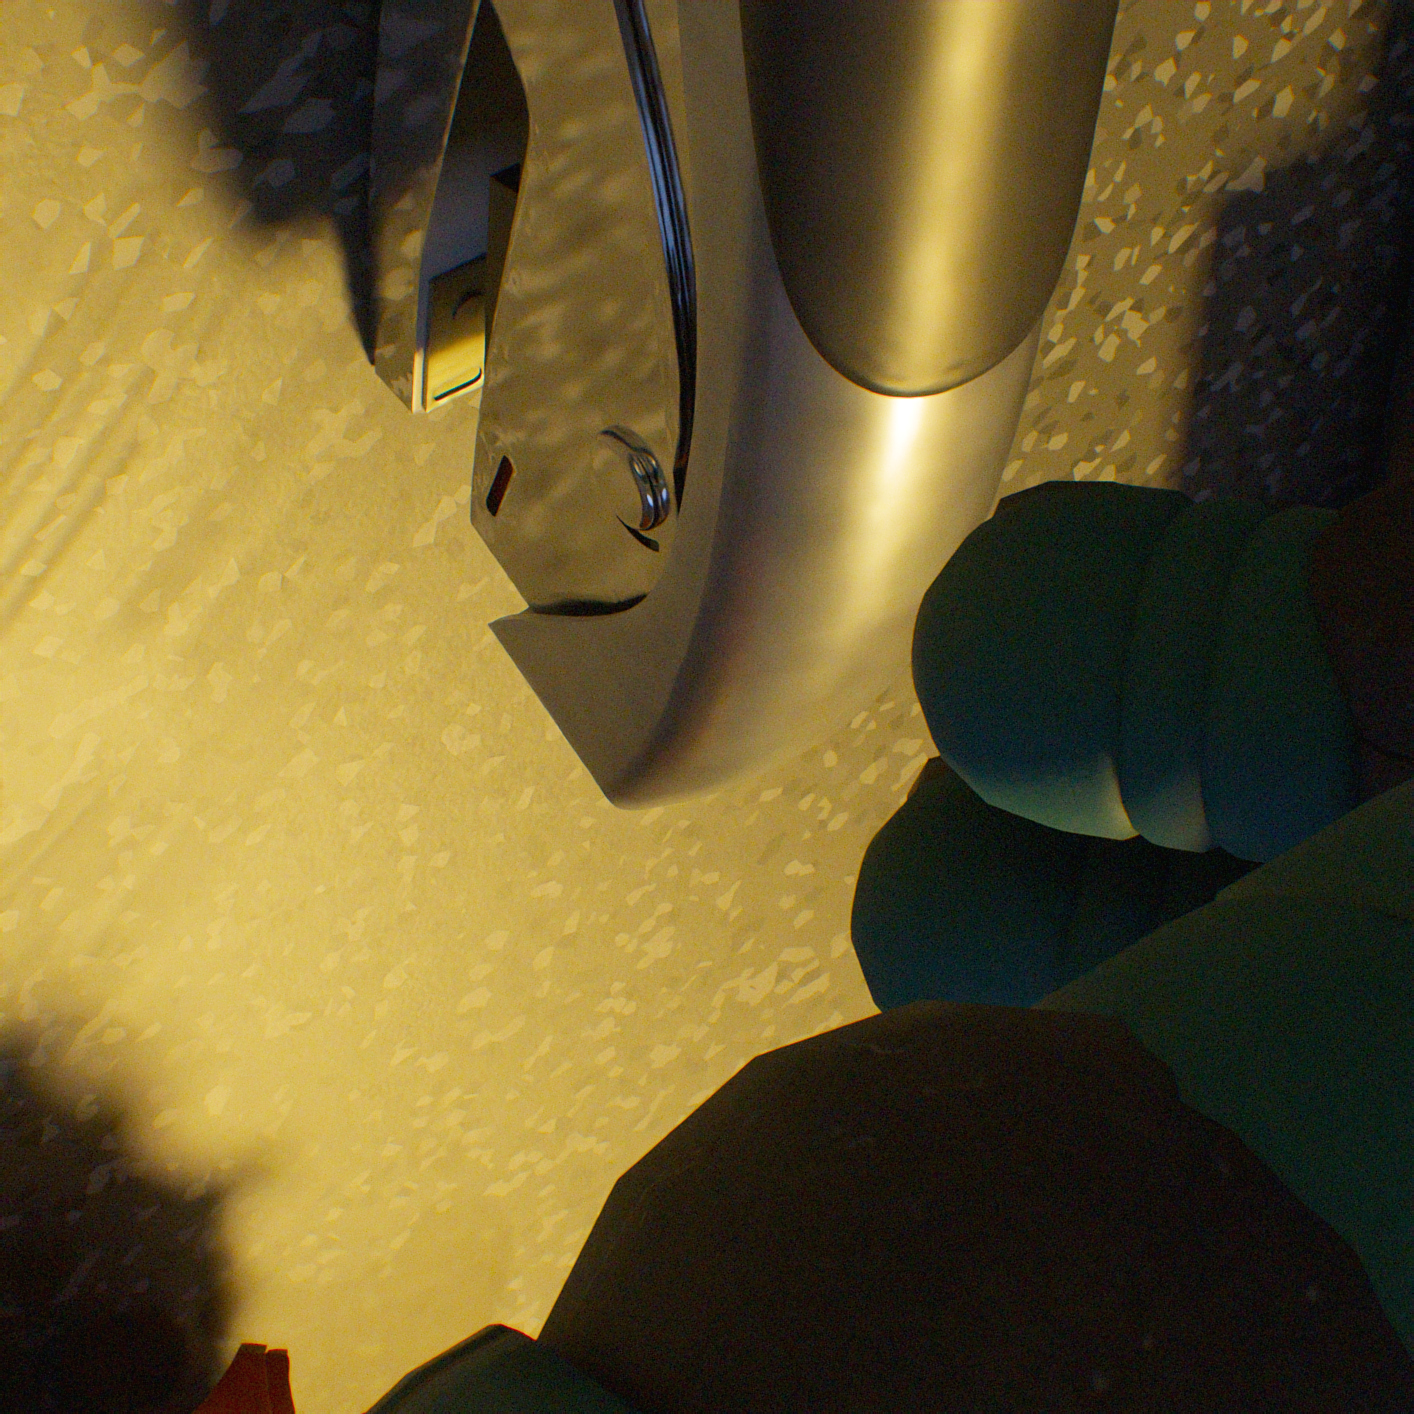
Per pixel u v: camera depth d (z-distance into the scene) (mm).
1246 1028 78
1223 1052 78
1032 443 357
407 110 259
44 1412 364
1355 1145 77
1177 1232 74
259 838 322
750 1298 75
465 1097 373
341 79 266
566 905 361
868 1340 73
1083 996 85
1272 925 83
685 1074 399
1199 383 369
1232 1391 73
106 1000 324
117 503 282
